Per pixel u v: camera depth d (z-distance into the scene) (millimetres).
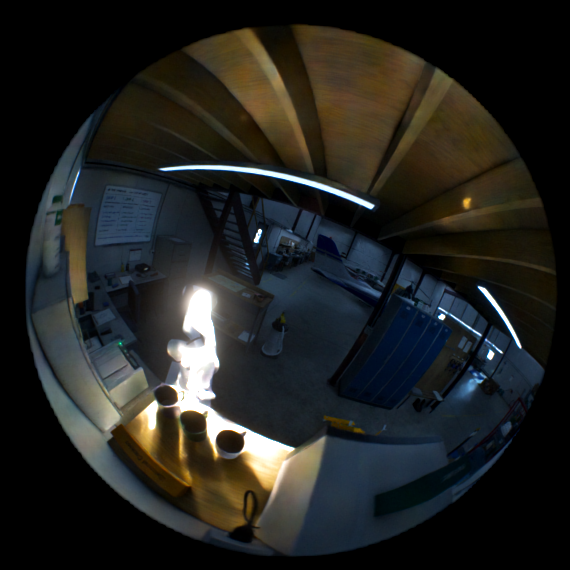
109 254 1404
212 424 376
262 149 870
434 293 19605
